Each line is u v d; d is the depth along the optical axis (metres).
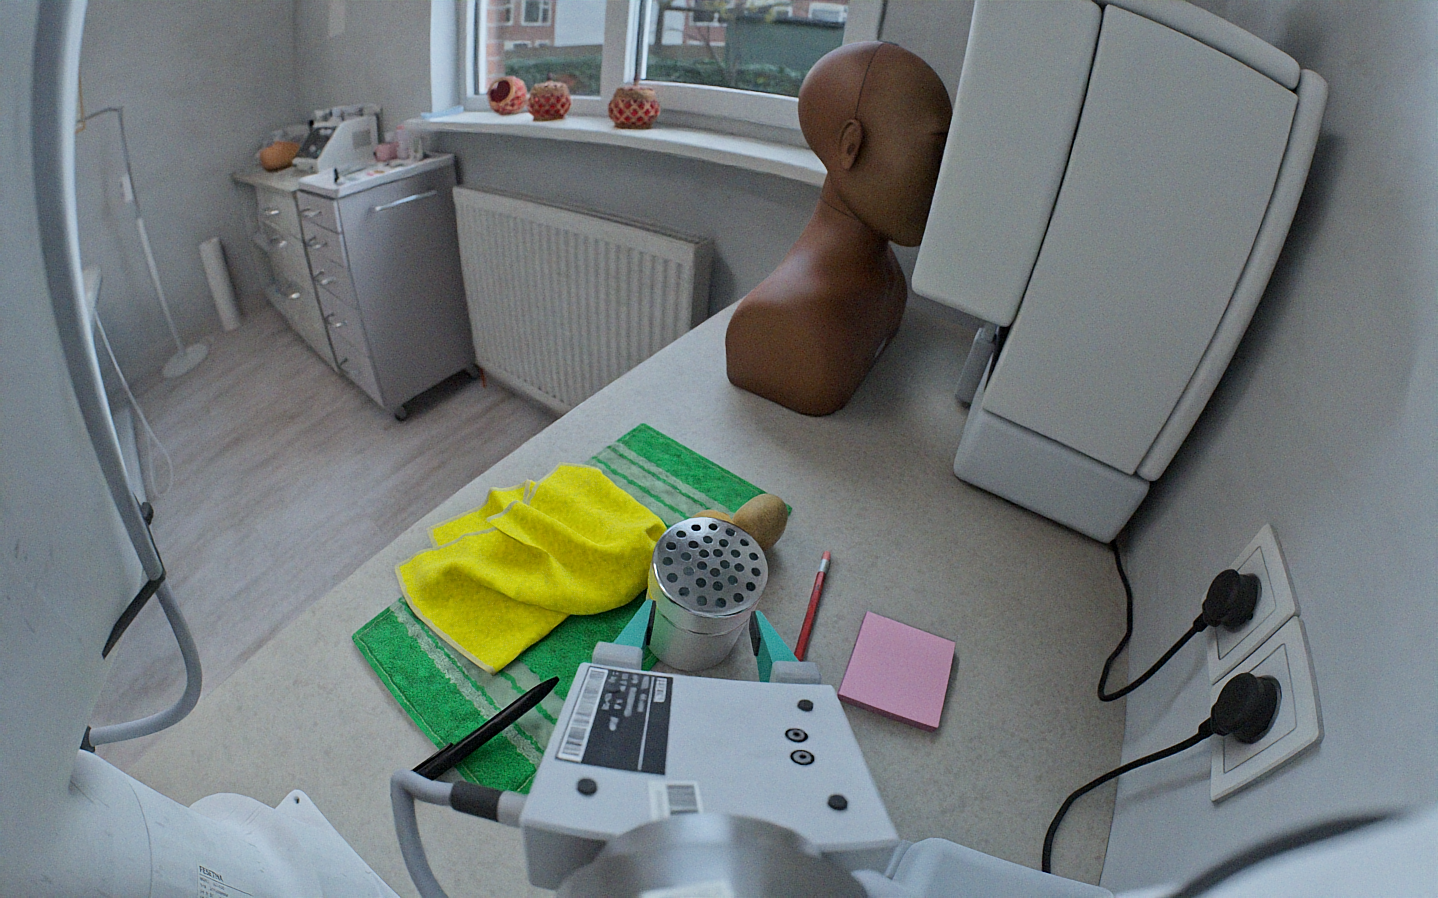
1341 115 0.171
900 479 0.519
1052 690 0.333
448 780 0.243
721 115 1.001
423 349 1.523
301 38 1.549
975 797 0.268
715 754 0.140
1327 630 0.139
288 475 1.293
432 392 1.721
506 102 1.146
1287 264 0.270
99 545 0.070
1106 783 0.264
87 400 0.051
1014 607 0.399
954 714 0.320
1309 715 0.120
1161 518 0.410
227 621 0.864
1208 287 0.294
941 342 0.782
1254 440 0.283
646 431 0.529
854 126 0.484
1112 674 0.341
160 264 1.468
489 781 0.247
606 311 1.205
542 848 0.098
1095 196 0.318
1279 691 0.157
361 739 0.246
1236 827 0.129
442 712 0.275
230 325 1.908
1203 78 0.222
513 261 1.294
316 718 0.245
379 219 1.194
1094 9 0.244
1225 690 0.181
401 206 1.240
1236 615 0.216
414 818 0.105
